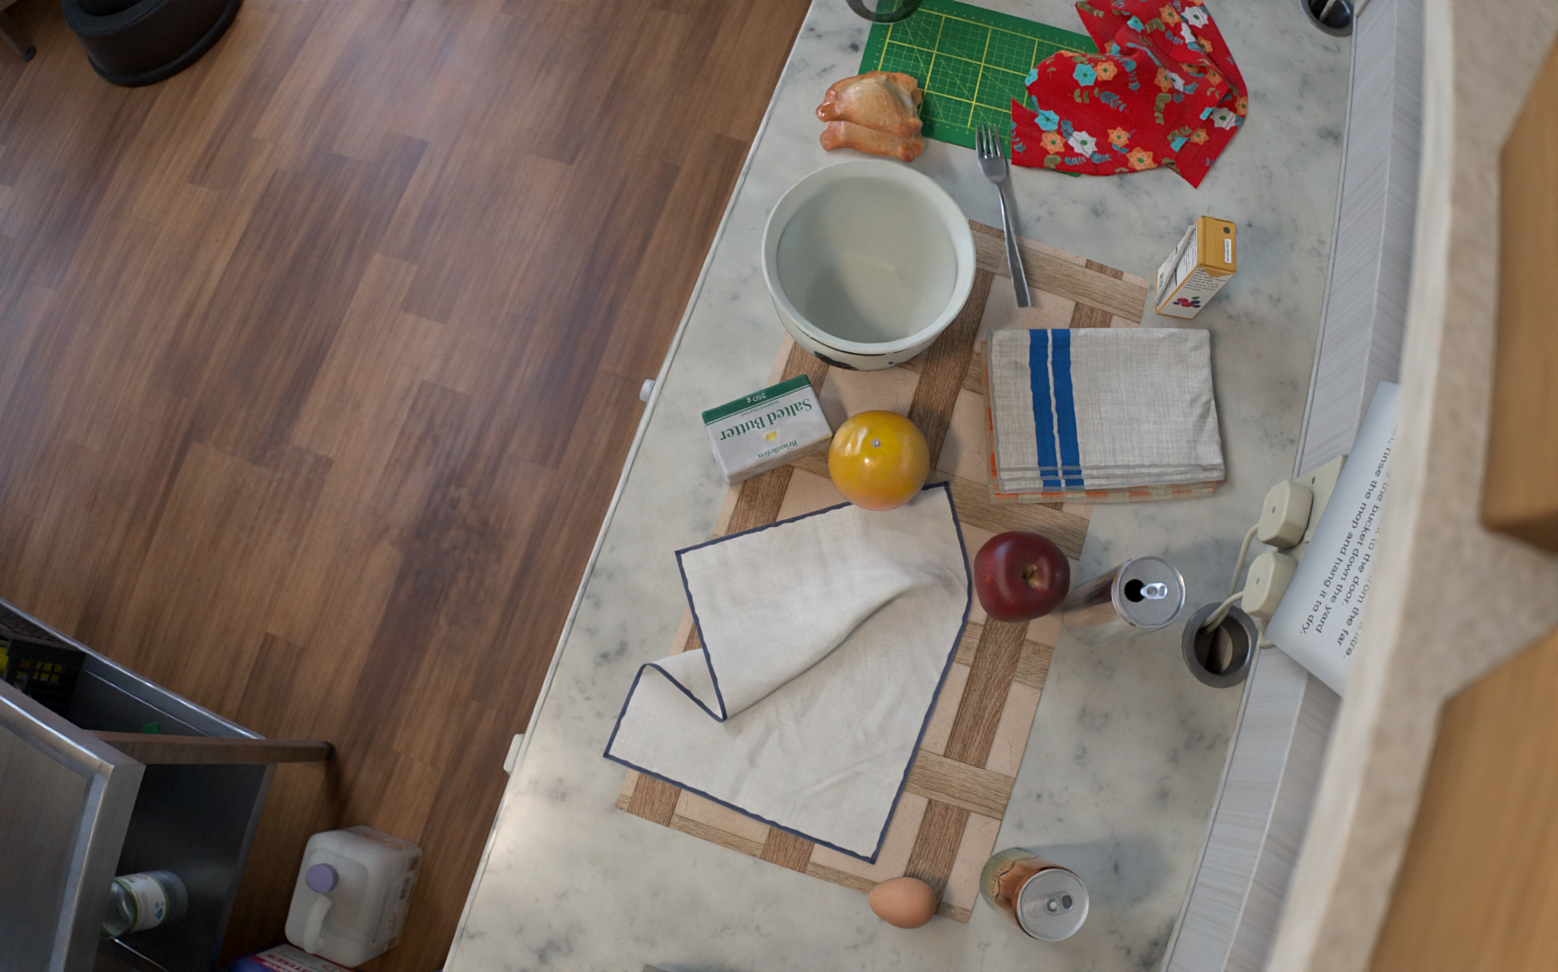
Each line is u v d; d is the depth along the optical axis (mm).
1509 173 232
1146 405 967
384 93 2075
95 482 1874
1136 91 1038
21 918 853
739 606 931
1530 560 218
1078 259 1014
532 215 2006
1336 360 849
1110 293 1006
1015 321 998
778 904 873
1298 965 199
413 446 1896
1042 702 915
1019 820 890
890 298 989
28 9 2170
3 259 1994
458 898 1707
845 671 919
